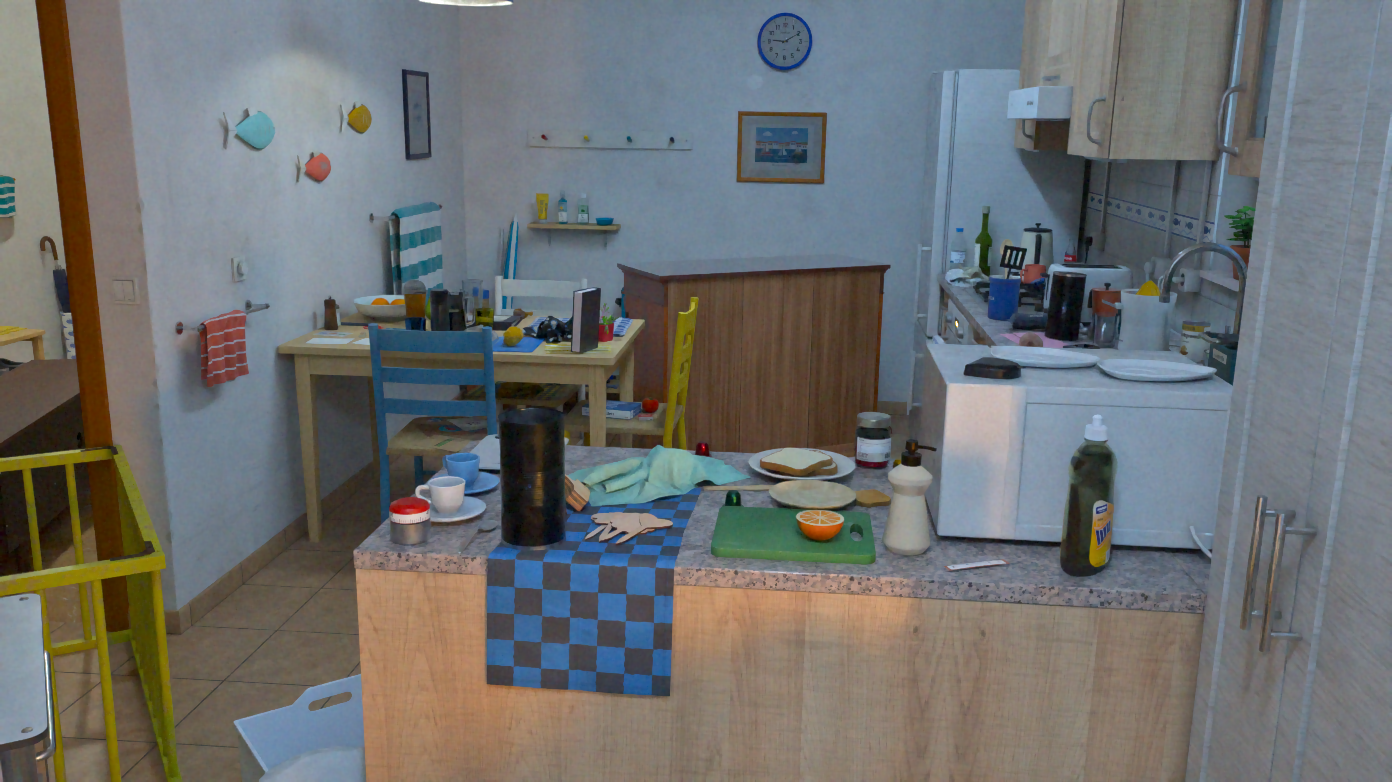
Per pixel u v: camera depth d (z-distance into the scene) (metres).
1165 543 1.793
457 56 6.086
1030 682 1.708
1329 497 1.282
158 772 2.806
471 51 6.116
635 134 6.116
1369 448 1.214
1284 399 1.428
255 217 3.929
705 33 5.985
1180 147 3.415
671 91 6.067
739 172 6.111
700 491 2.062
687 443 5.094
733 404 5.159
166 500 3.454
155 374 3.367
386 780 1.846
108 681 2.560
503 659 1.771
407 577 1.763
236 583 3.875
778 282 5.131
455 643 1.780
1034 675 1.705
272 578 3.973
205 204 3.603
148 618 2.843
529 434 1.724
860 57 5.941
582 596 1.736
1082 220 5.092
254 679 3.267
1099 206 4.770
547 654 1.762
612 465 2.074
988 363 1.820
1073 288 3.537
